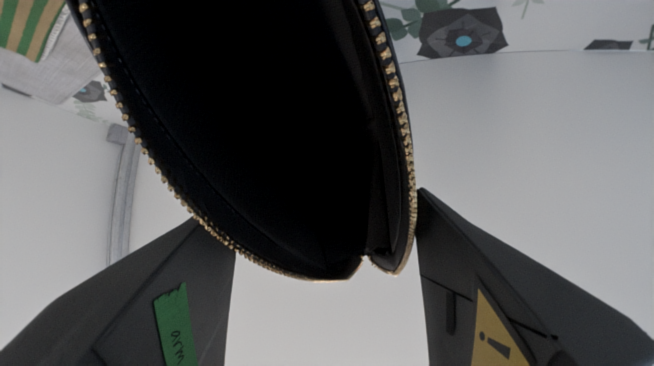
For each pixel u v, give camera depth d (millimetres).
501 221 212
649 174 144
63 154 370
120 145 495
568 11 153
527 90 219
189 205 54
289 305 285
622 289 141
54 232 343
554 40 194
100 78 290
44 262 316
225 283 77
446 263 65
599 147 175
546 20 173
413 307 230
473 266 52
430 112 262
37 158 319
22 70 220
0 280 233
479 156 232
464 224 63
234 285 324
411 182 56
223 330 72
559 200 189
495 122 230
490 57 242
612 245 155
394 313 236
